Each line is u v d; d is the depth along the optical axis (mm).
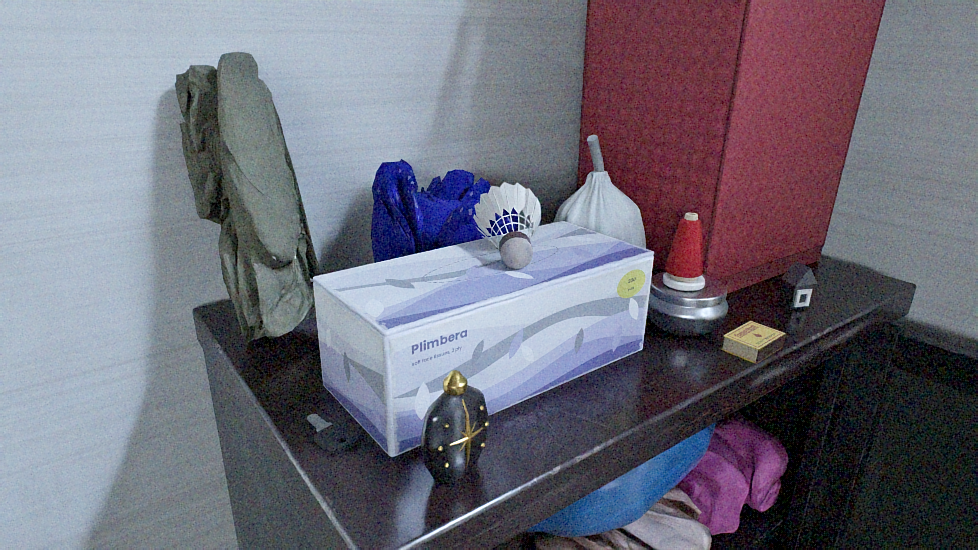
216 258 674
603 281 517
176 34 587
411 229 679
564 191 960
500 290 462
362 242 776
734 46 590
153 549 737
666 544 739
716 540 857
